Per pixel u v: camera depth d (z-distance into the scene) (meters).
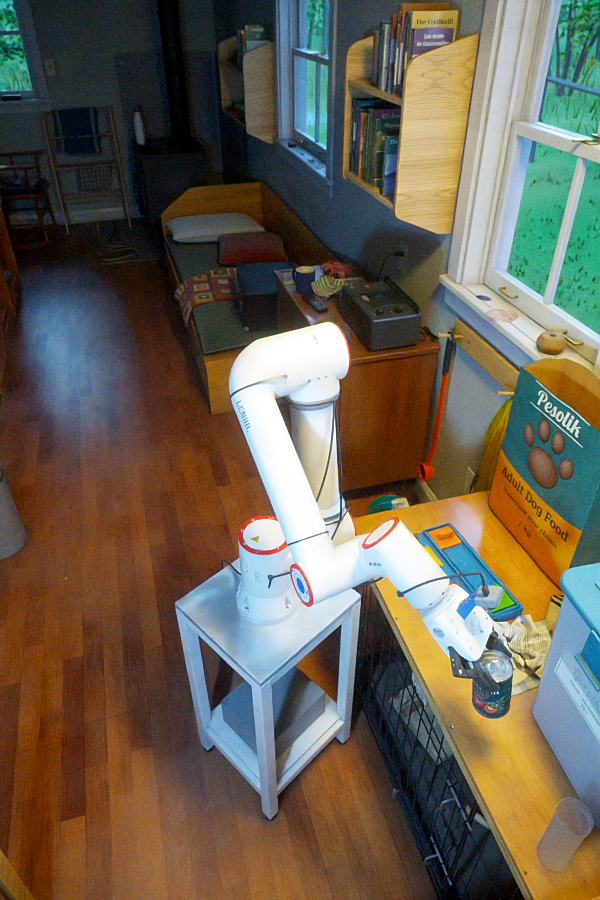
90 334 4.008
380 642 2.142
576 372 1.489
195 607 1.449
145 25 5.134
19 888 1.322
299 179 3.669
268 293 3.040
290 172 3.825
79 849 1.635
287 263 3.304
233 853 1.626
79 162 5.570
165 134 5.610
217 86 5.459
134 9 5.053
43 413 3.279
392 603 1.468
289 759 1.671
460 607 1.030
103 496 2.751
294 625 1.408
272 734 1.445
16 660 2.089
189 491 2.776
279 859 1.615
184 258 3.976
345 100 2.232
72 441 3.080
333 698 1.976
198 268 3.828
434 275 2.265
